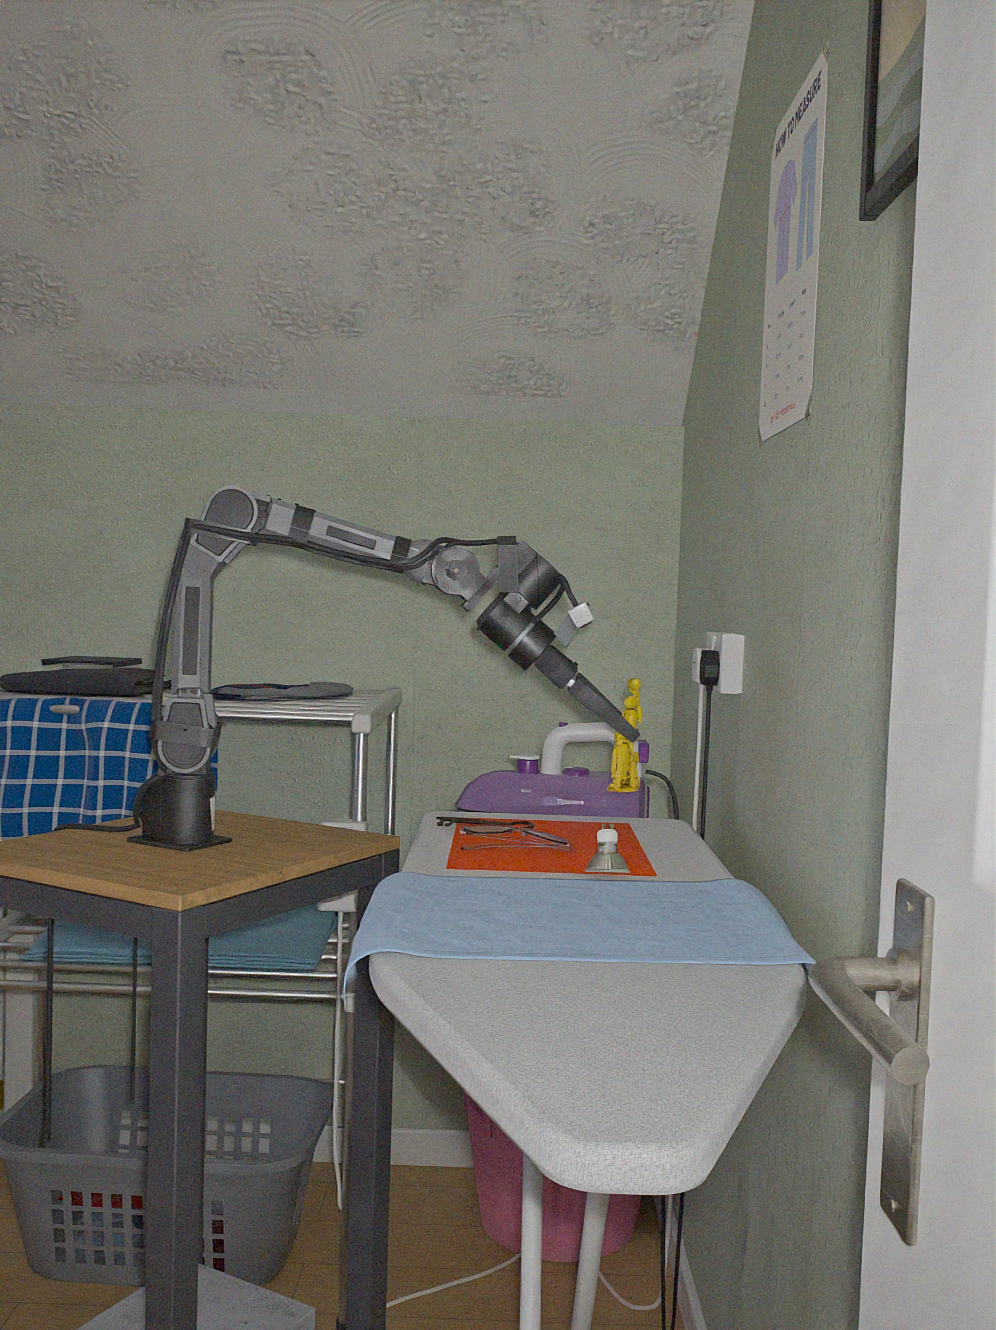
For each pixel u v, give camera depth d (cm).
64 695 212.6
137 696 212.6
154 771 190.1
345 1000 191.2
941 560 59.9
